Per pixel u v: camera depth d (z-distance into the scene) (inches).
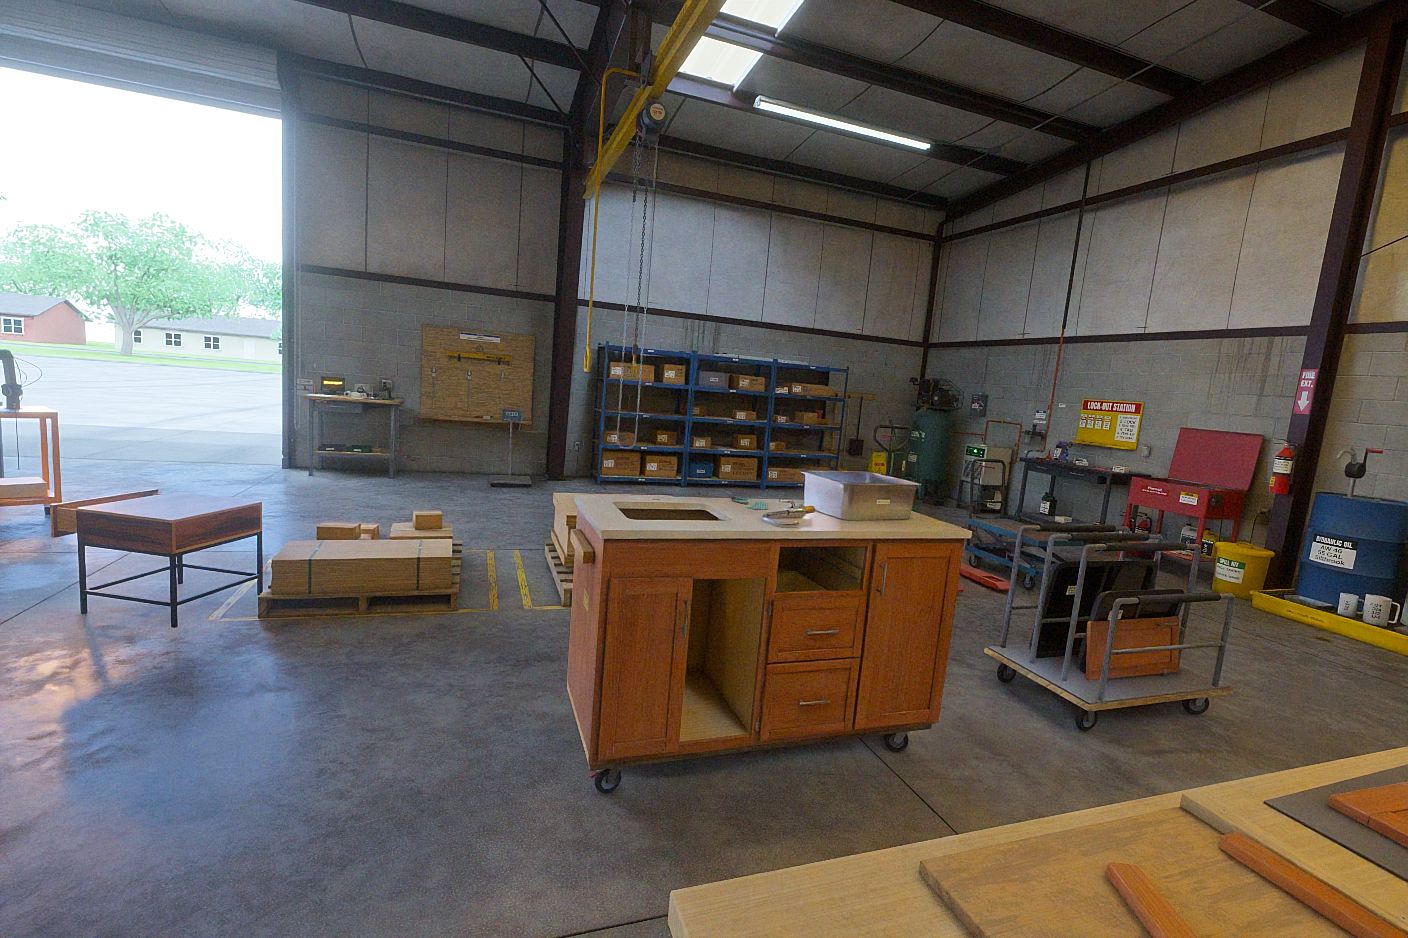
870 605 97.59
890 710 102.34
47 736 93.29
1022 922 29.44
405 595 149.00
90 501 139.37
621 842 82.08
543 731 105.71
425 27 260.67
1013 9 240.82
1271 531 235.22
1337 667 167.20
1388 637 184.65
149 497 145.22
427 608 151.88
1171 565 270.84
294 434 316.44
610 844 81.56
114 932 63.74
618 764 89.54
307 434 318.95
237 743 95.51
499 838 80.93
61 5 253.59
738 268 386.64
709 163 371.37
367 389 314.87
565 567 178.72
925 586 100.91
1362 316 226.22
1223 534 259.22
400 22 257.55
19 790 82.01
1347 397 223.92
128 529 130.43
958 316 415.75
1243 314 261.42
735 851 82.24
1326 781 45.13
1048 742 116.30
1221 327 269.04
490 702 113.35
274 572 140.14
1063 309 341.11
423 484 305.22
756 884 31.25
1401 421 210.66
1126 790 103.35
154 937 63.57
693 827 86.00
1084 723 121.00
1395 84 214.77
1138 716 129.63
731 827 86.64
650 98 176.75
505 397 346.62
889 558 97.78
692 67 292.14
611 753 86.99
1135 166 306.28
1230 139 267.40
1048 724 123.03
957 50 265.49
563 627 149.35
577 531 98.52
